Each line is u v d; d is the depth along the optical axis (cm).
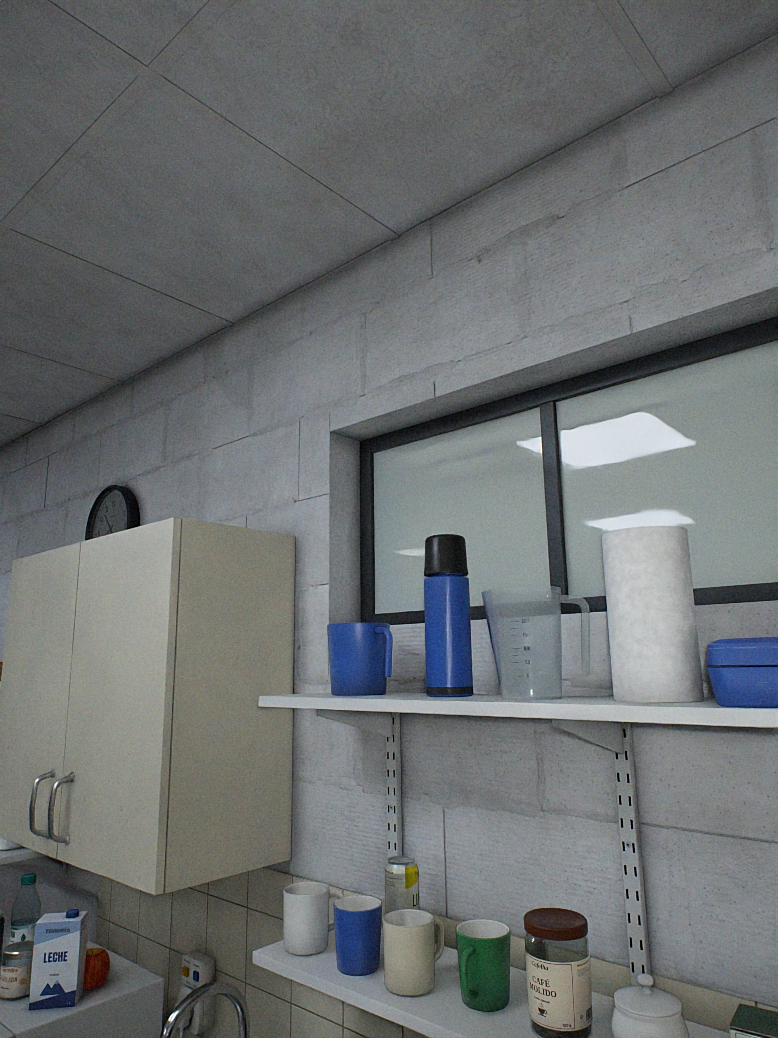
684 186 114.1
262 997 149.9
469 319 139.9
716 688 78.8
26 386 236.5
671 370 122.6
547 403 136.8
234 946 158.0
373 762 139.8
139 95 117.3
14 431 280.7
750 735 96.3
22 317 190.4
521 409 140.7
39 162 132.6
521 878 115.5
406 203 145.8
